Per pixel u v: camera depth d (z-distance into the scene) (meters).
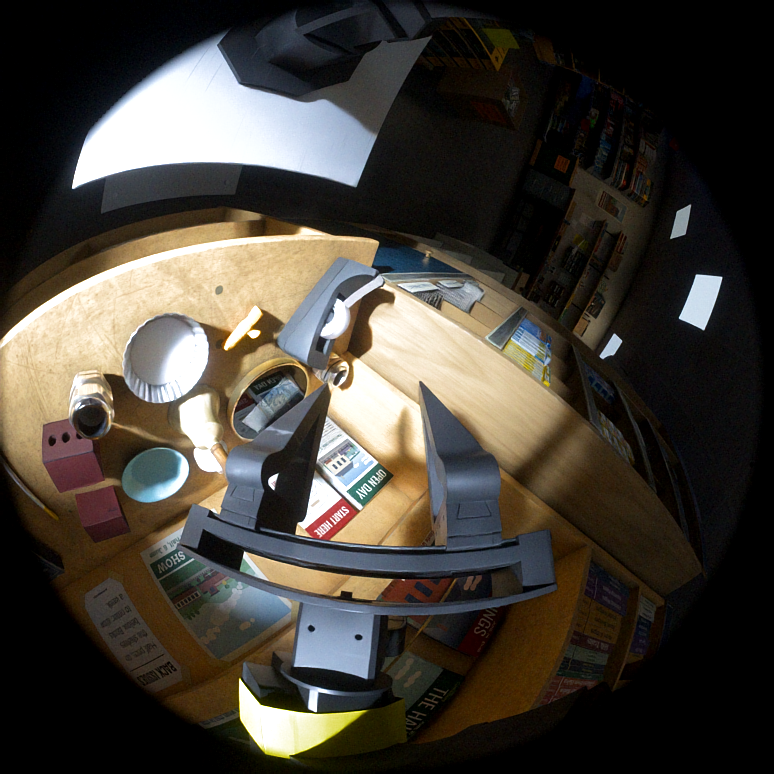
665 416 0.938
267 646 0.182
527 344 0.512
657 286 1.494
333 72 0.120
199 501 0.361
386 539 0.364
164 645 0.108
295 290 0.302
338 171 0.284
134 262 0.119
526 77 0.703
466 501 0.078
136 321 0.146
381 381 0.461
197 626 0.182
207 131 0.109
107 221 0.275
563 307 3.362
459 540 0.069
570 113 1.306
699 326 0.650
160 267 0.141
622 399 0.488
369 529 0.451
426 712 0.129
